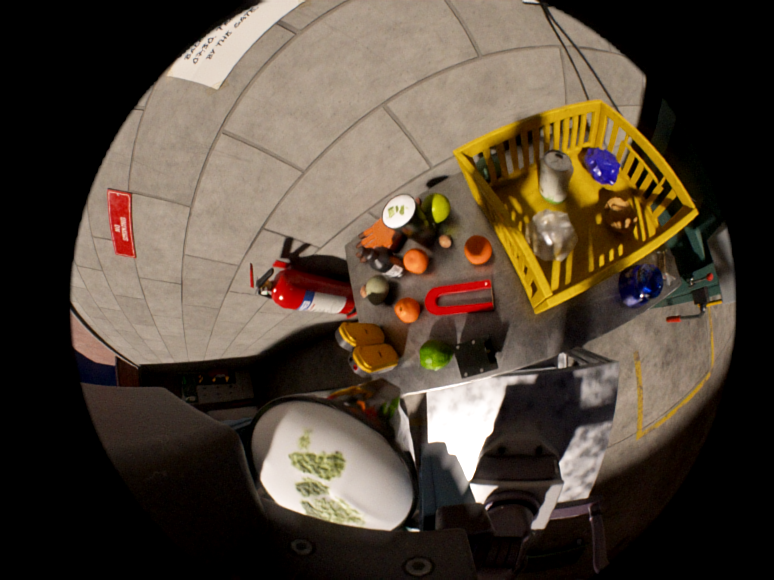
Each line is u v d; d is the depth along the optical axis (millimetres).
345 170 390
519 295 359
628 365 643
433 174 468
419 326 469
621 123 99
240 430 59
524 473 269
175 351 1053
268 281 570
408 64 175
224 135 178
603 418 279
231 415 2611
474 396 478
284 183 360
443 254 455
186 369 1892
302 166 338
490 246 363
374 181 448
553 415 360
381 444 57
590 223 270
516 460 324
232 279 606
